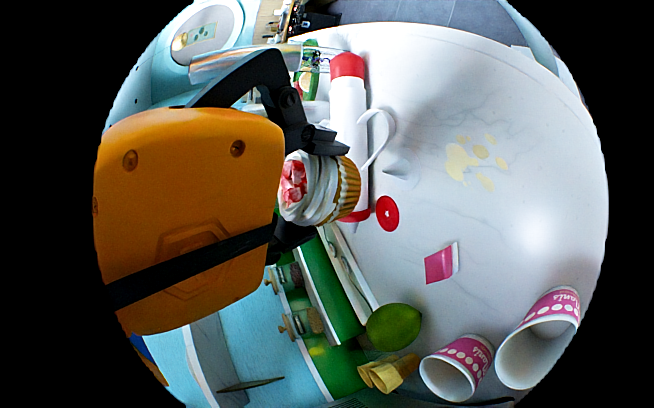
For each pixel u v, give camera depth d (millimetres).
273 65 56
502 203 113
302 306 508
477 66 96
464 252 153
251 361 352
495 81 88
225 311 434
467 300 149
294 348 423
